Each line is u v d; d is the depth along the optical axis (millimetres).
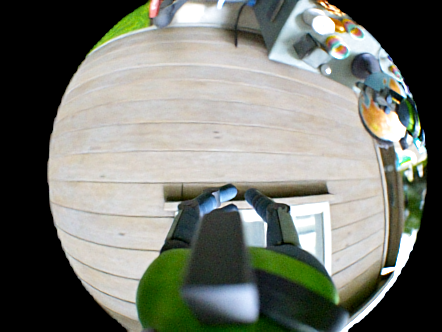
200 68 684
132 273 420
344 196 709
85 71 517
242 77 727
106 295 341
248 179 605
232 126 642
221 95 670
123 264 419
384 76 267
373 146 897
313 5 211
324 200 632
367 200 755
